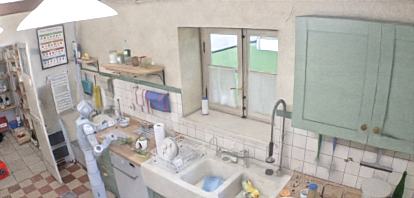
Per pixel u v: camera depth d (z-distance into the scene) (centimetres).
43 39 346.9
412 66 112.8
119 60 302.2
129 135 298.7
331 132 151.3
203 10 226.9
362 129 135.4
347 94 140.2
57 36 363.5
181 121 282.9
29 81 303.5
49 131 372.5
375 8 142.9
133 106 329.0
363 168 173.3
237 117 272.8
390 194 150.0
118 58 301.6
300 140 201.9
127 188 282.5
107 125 281.8
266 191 215.9
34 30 333.6
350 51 132.8
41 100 360.0
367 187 157.4
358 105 137.5
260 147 228.1
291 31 184.1
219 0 214.0
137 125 323.8
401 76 117.9
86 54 357.5
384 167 158.4
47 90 365.6
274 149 219.5
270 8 188.9
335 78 142.4
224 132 246.2
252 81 250.3
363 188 157.1
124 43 311.2
